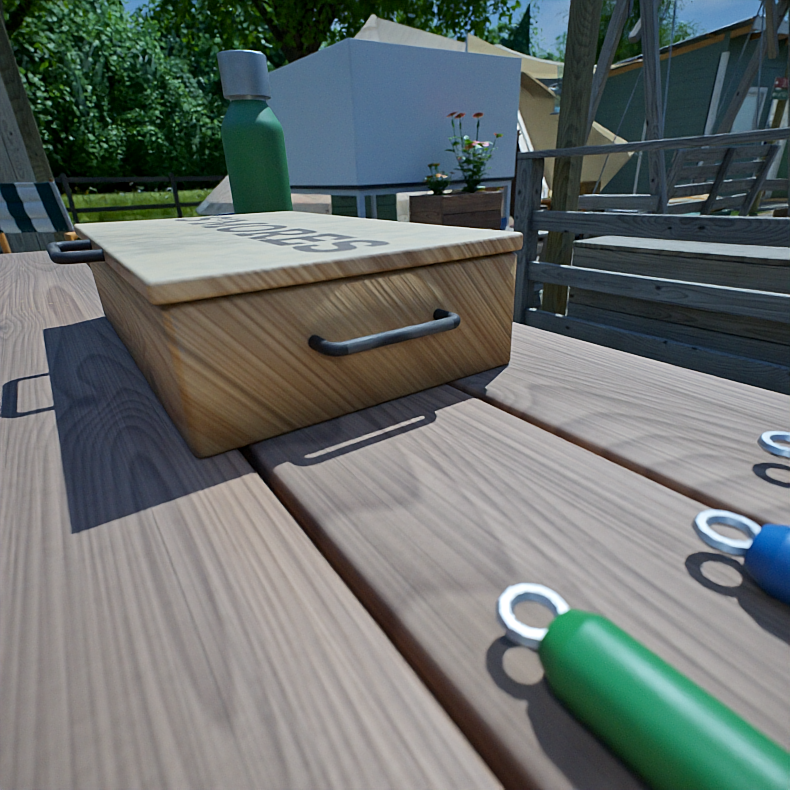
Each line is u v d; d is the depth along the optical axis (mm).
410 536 210
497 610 157
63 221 2609
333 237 363
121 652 164
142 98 38798
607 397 328
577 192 2334
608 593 179
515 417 309
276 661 158
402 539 209
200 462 271
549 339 443
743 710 142
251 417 279
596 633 135
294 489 246
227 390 267
